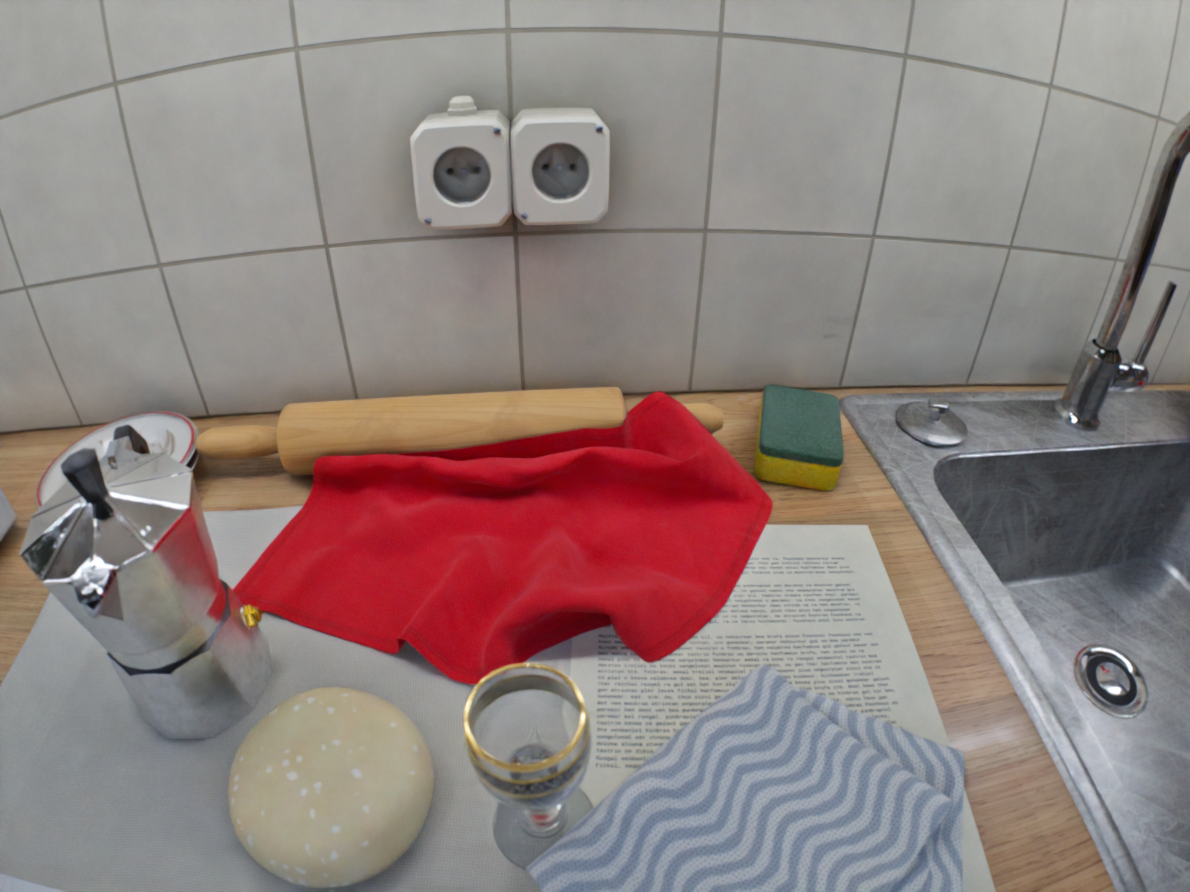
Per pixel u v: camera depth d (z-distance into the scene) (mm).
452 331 531
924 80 430
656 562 420
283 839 241
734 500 463
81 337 488
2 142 375
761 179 475
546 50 406
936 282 539
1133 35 397
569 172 431
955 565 412
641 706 336
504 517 448
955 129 454
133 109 386
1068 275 541
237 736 310
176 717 294
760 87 432
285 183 440
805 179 476
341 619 378
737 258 514
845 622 380
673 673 353
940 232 510
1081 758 290
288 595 386
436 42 395
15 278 444
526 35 399
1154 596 591
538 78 417
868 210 495
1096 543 609
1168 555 622
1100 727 473
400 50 395
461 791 296
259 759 269
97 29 345
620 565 417
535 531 440
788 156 465
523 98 425
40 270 445
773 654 362
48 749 285
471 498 459
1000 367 602
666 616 368
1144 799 409
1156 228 436
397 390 559
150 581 248
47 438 528
